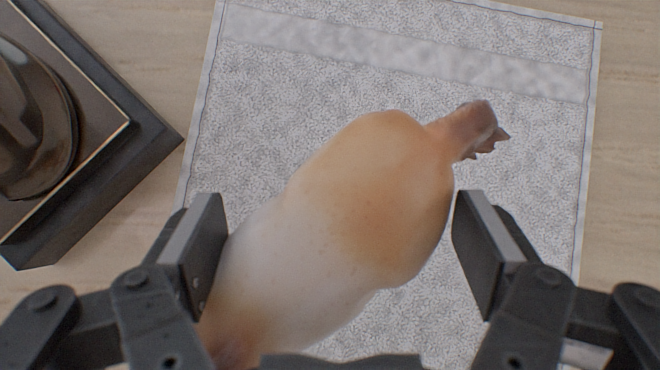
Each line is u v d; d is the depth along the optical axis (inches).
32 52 9.74
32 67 9.01
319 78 12.26
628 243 12.55
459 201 4.97
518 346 2.67
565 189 12.42
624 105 12.97
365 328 11.66
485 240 4.11
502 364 2.56
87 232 11.52
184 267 3.89
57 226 10.06
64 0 12.18
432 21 12.66
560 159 12.50
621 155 12.81
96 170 10.24
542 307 3.21
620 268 12.46
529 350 2.64
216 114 11.97
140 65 12.13
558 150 12.52
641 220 12.65
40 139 8.75
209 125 11.93
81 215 10.37
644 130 12.93
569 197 12.40
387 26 12.55
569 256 12.23
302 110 12.14
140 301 3.36
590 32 12.96
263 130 12.01
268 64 12.21
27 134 8.34
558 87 12.71
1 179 8.22
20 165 8.46
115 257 11.57
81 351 3.46
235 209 11.74
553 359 2.58
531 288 3.39
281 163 11.95
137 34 12.22
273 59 12.23
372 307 11.72
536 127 12.54
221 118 11.97
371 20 12.54
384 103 12.32
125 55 12.13
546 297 3.30
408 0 12.68
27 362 2.87
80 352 3.46
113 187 10.60
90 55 10.52
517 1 13.08
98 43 12.12
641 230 12.62
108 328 3.44
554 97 12.67
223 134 11.93
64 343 3.36
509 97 12.58
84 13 12.18
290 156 11.99
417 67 12.49
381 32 12.52
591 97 12.75
